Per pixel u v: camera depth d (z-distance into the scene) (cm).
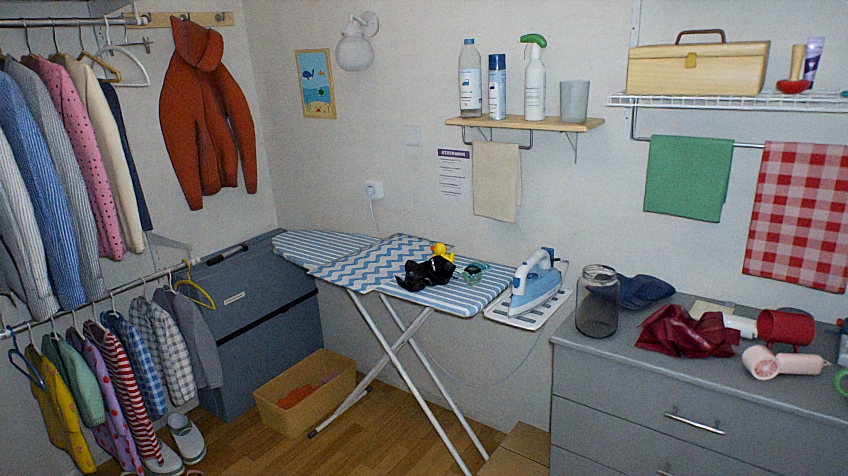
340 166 245.6
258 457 230.8
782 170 129.6
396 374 269.5
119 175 164.1
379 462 224.1
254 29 250.9
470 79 177.5
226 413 250.7
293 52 240.3
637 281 162.9
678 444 139.1
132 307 208.7
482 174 186.1
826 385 123.2
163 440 244.2
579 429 156.7
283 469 223.4
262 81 259.3
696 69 128.4
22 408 204.4
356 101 227.1
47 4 189.6
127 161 177.1
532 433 205.5
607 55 160.9
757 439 126.3
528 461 192.2
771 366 124.9
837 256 127.5
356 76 222.7
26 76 144.3
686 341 138.6
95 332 197.8
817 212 127.9
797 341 130.2
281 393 260.0
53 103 158.3
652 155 146.5
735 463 131.4
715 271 162.1
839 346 135.6
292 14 233.2
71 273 153.1
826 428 116.5
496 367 227.7
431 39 195.6
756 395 121.5
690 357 135.7
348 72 224.6
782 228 133.5
